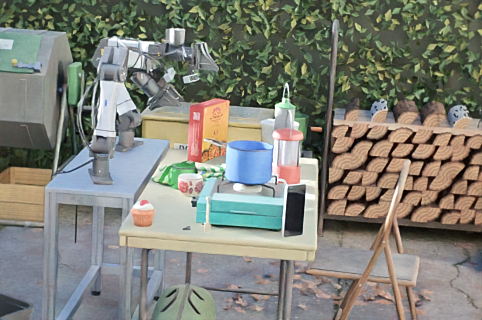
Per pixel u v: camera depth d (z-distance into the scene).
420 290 5.332
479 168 6.018
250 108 6.313
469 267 5.740
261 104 6.622
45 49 5.915
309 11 6.395
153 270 4.972
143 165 4.398
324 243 5.997
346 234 6.185
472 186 5.969
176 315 4.163
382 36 6.466
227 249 3.464
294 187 3.470
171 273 5.375
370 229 6.308
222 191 3.687
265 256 3.460
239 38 6.552
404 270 4.121
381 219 6.092
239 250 3.462
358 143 5.986
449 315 5.042
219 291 5.170
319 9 6.470
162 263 4.959
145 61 4.364
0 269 5.286
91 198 3.990
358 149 5.993
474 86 6.474
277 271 5.498
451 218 6.020
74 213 6.270
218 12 6.533
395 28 6.449
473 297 5.297
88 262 5.461
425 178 5.993
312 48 6.435
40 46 5.926
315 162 4.534
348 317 4.942
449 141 5.966
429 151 5.957
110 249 5.679
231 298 5.089
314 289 5.242
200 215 3.547
